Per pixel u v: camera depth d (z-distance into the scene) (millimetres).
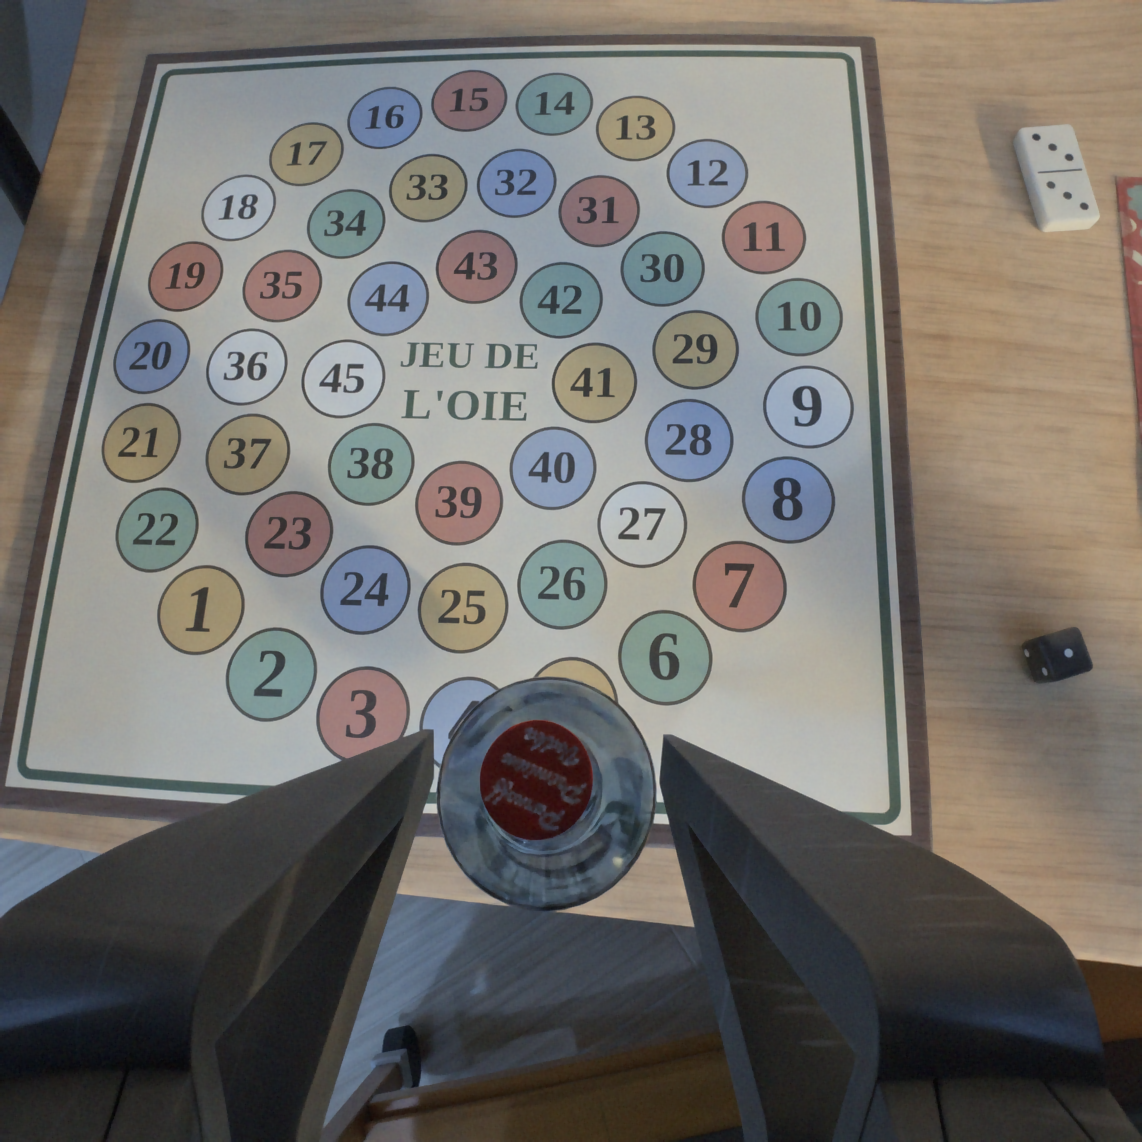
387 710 286
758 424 304
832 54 343
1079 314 314
